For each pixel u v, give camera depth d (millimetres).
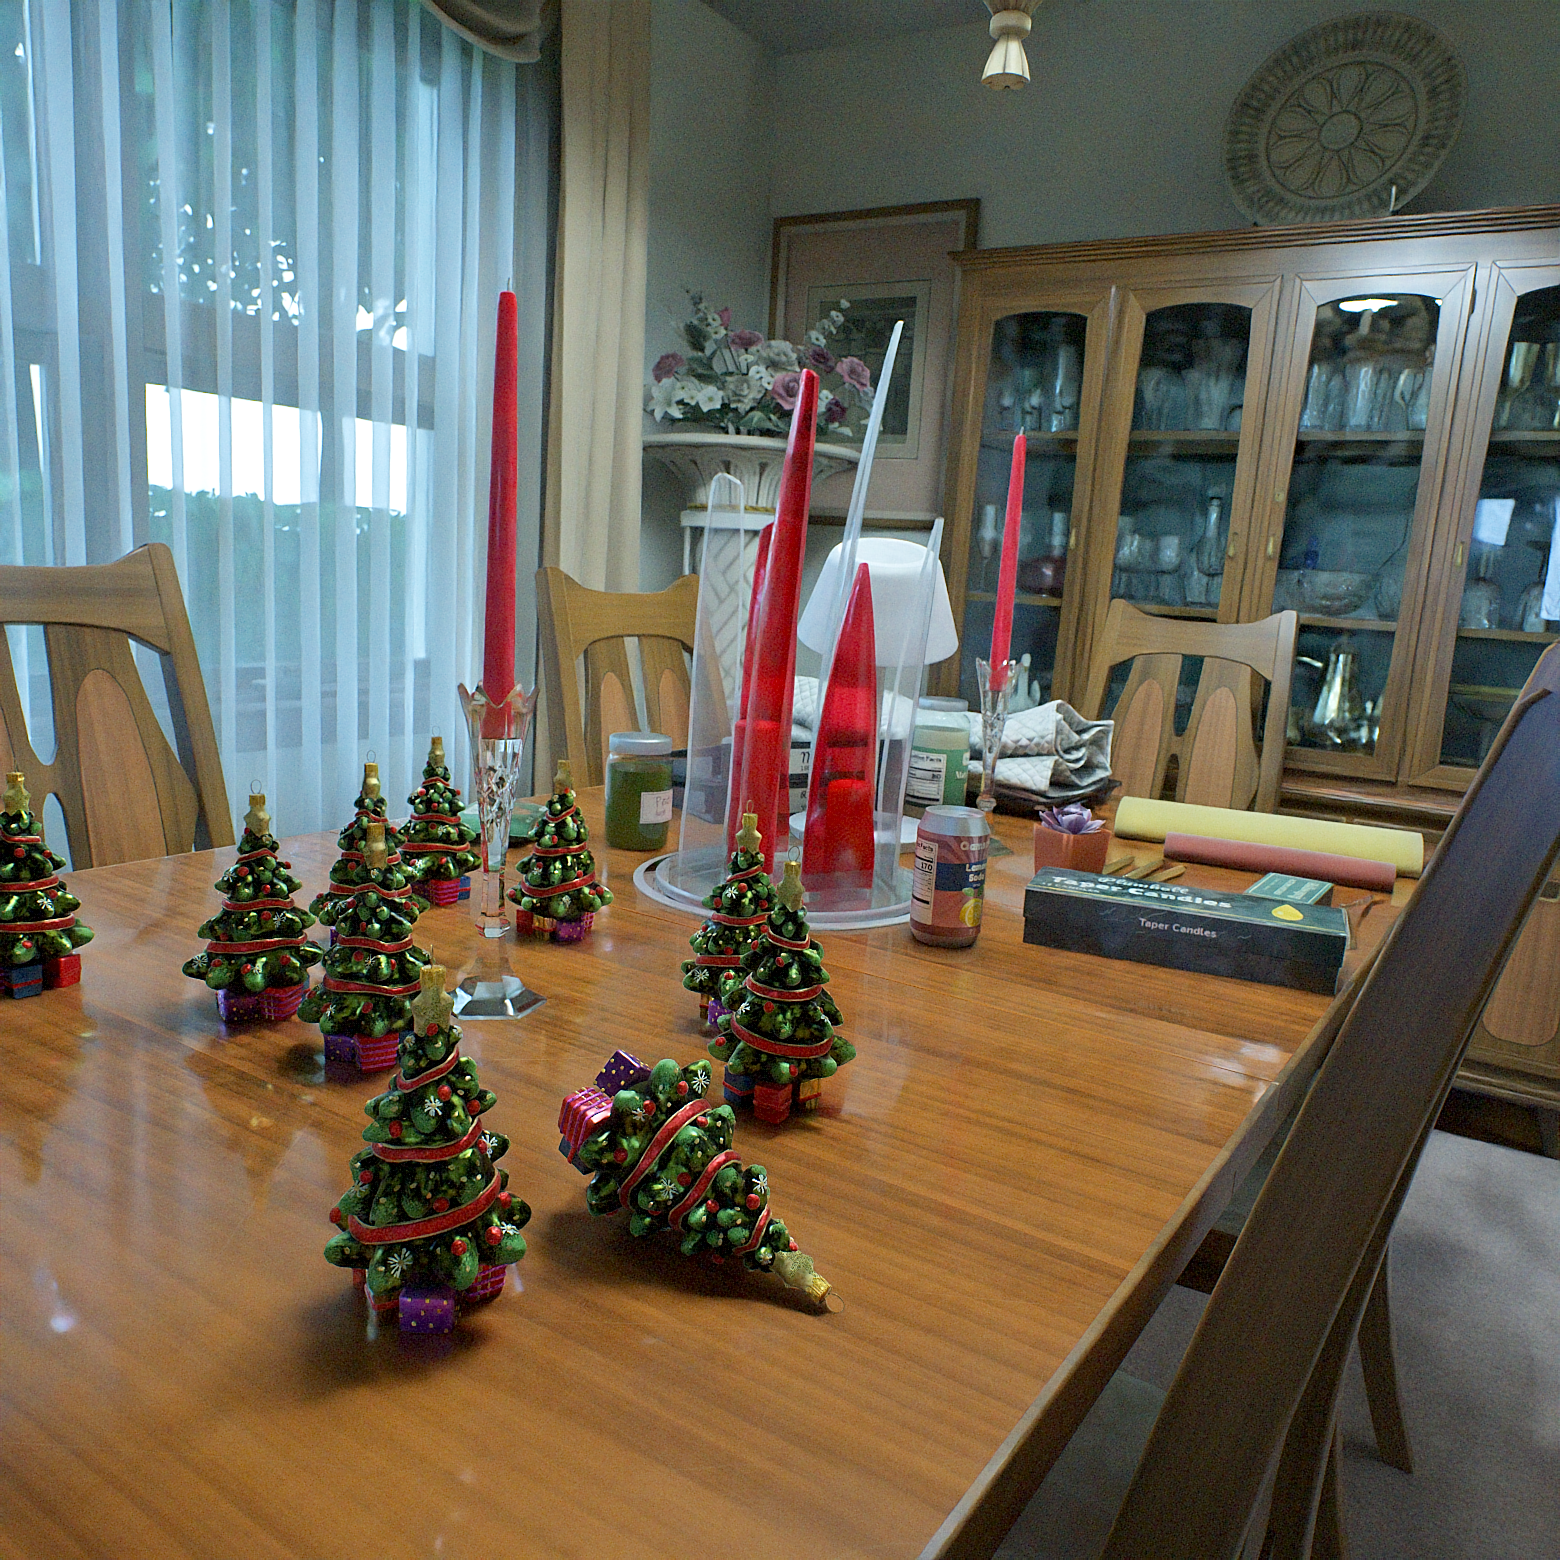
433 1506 441
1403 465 2766
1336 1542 1239
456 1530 431
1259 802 2351
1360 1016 441
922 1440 490
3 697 1423
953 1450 485
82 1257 575
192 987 919
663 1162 595
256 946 848
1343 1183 447
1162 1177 721
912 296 3323
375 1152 533
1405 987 433
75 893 1130
